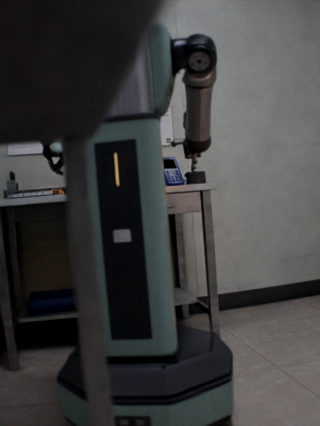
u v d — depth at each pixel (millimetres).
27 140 701
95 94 437
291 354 1963
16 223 2623
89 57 318
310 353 1944
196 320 2687
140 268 1302
